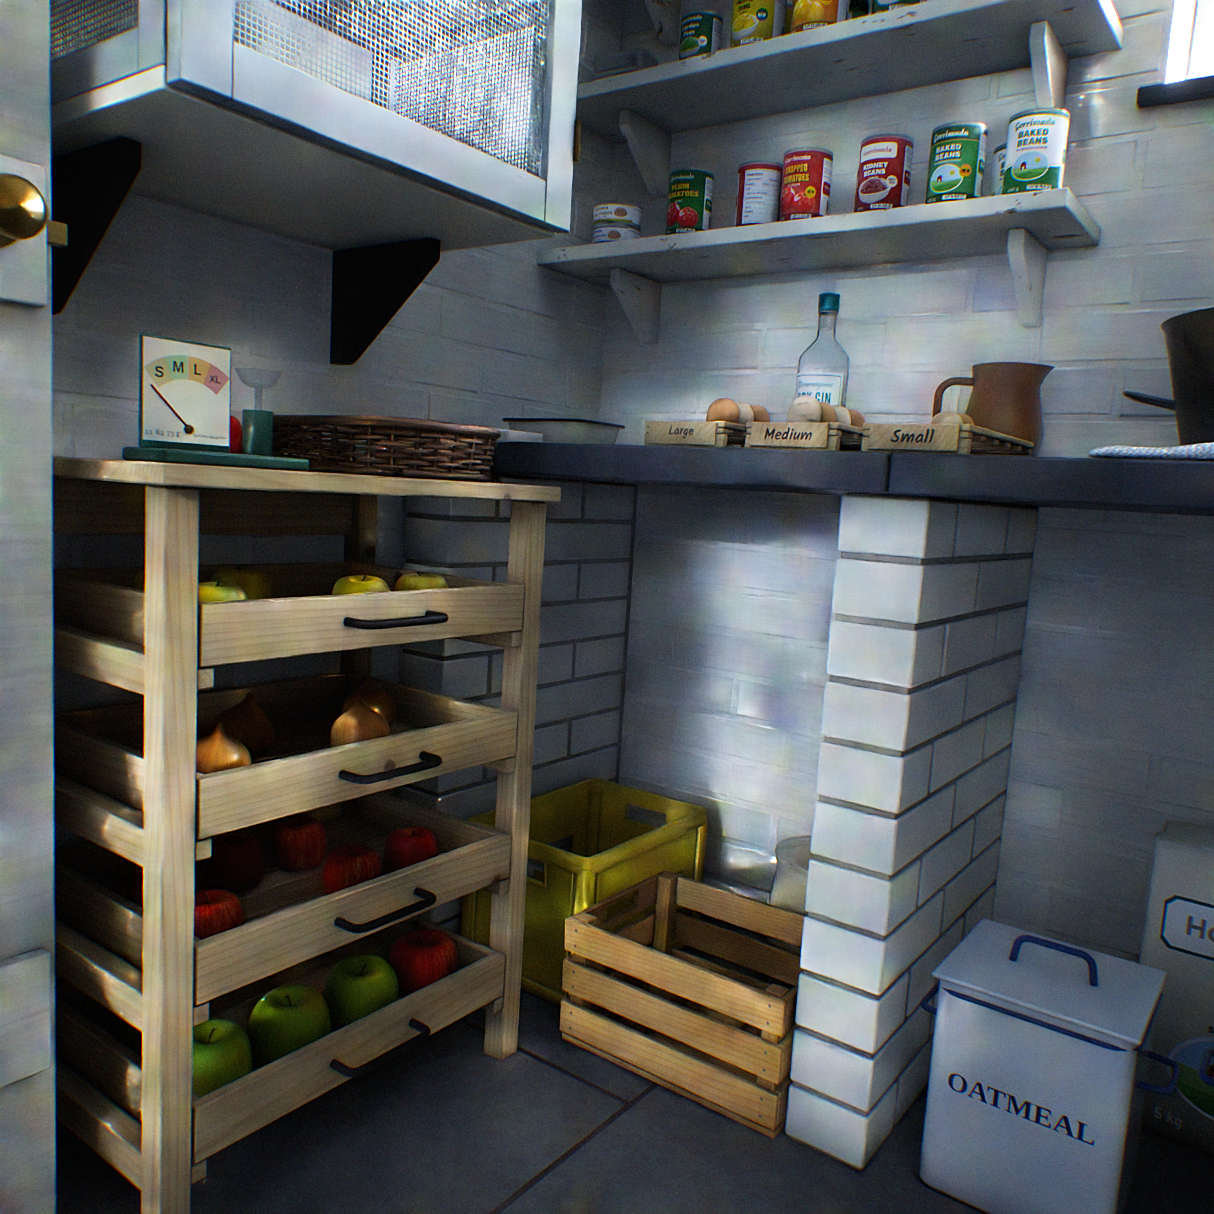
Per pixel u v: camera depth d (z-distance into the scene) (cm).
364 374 152.4
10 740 93.0
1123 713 147.4
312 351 144.1
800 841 162.3
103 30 114.9
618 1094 134.1
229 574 118.8
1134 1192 120.7
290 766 104.5
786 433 119.2
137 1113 107.3
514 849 136.2
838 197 168.4
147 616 92.8
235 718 119.8
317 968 140.6
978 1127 114.9
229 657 97.1
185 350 101.7
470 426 123.9
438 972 132.9
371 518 152.2
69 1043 115.7
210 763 105.3
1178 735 143.3
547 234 128.3
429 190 111.8
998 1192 114.0
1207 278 137.8
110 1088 110.5
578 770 190.6
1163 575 143.1
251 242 134.5
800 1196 116.4
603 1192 115.1
